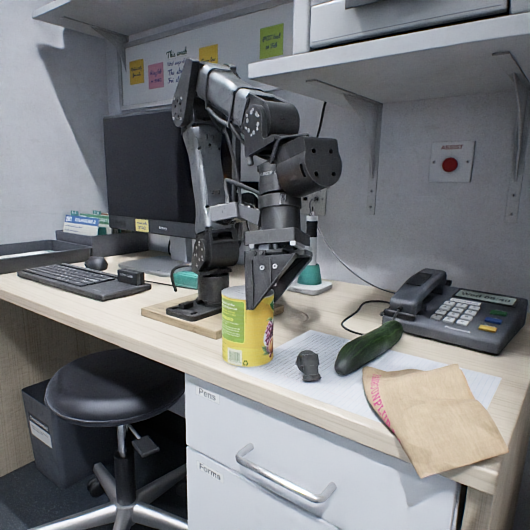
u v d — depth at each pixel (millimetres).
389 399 471
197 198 791
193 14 1300
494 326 693
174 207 1211
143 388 1004
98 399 956
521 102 781
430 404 445
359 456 501
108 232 1449
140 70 1481
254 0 1175
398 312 743
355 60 650
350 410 498
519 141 826
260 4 1147
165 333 737
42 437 1402
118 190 1357
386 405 467
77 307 878
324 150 536
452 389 464
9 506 1324
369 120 984
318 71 714
